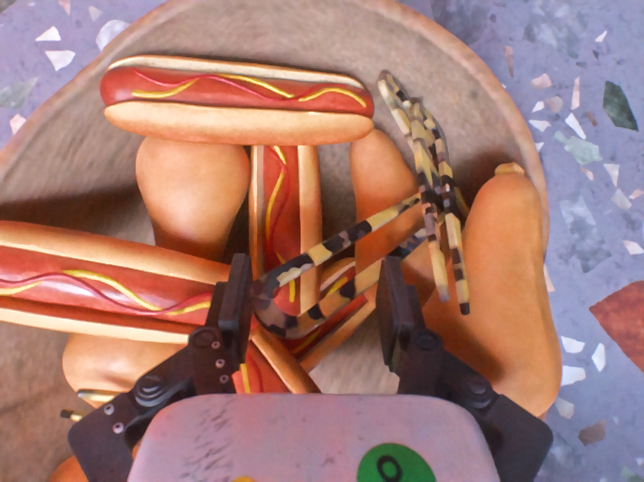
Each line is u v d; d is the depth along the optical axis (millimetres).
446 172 225
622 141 318
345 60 252
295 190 257
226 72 222
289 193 254
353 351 292
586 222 315
